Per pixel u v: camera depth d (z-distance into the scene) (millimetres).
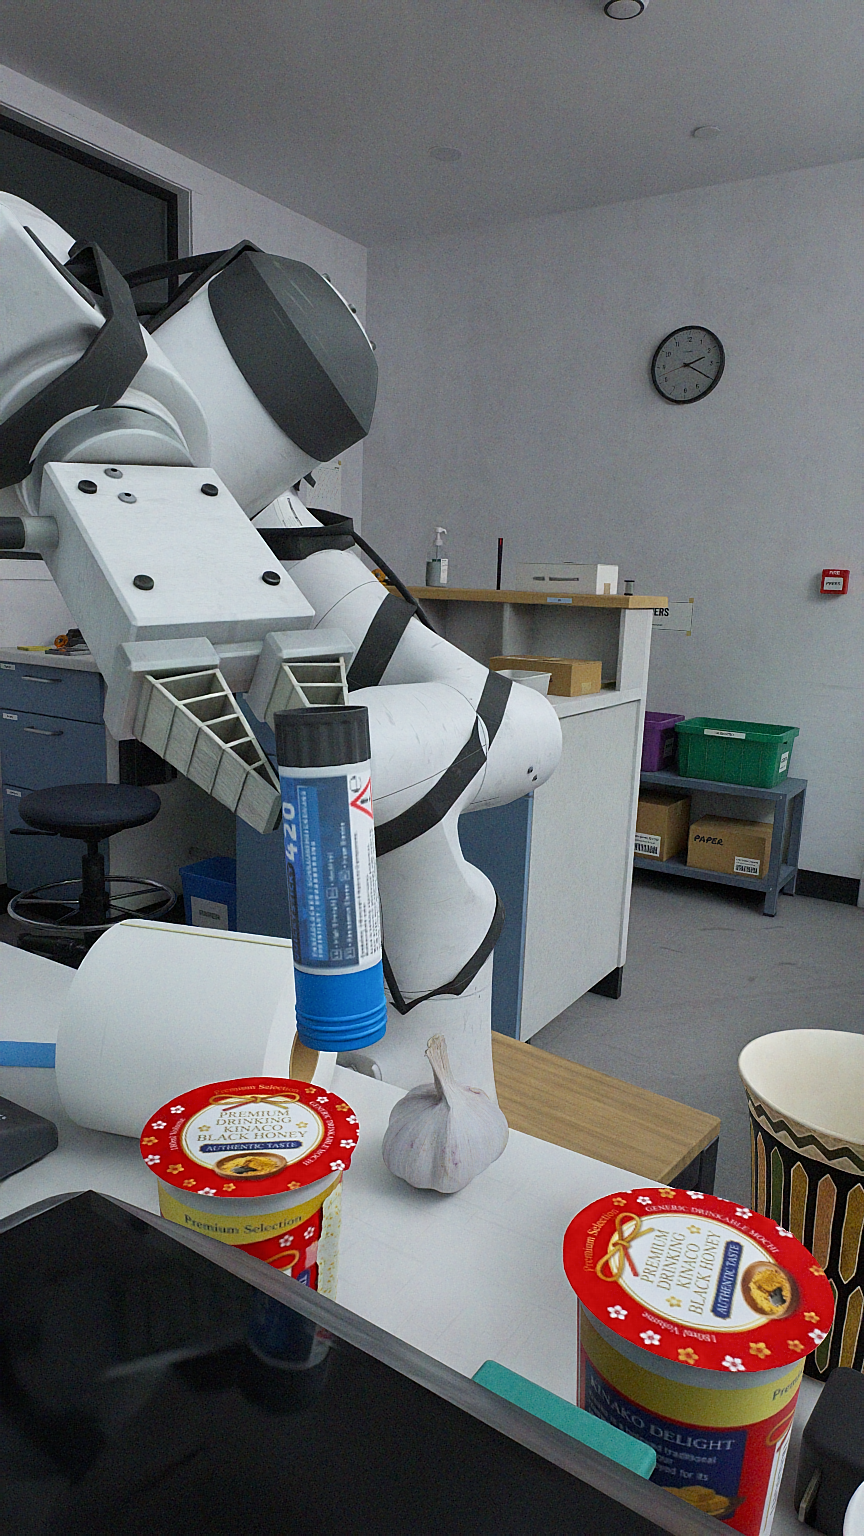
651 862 3792
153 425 347
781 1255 271
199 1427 230
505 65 2846
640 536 3984
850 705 3647
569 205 3887
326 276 471
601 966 2690
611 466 4007
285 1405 221
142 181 3482
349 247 4374
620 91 2973
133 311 361
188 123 3287
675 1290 256
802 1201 353
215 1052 447
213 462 457
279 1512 210
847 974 3063
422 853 742
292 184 3773
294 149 3460
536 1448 158
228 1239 296
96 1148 498
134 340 343
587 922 2558
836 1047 410
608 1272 262
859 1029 2681
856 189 3395
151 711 283
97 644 312
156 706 281
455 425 4364
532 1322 391
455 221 4104
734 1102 2278
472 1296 404
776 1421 245
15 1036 612
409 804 717
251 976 464
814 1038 411
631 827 2714
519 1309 398
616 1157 822
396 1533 206
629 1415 248
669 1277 260
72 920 3238
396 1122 468
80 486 322
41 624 3312
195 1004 457
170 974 469
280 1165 304
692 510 3856
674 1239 276
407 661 821
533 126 3222
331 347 450
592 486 4063
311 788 260
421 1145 456
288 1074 472
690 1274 262
